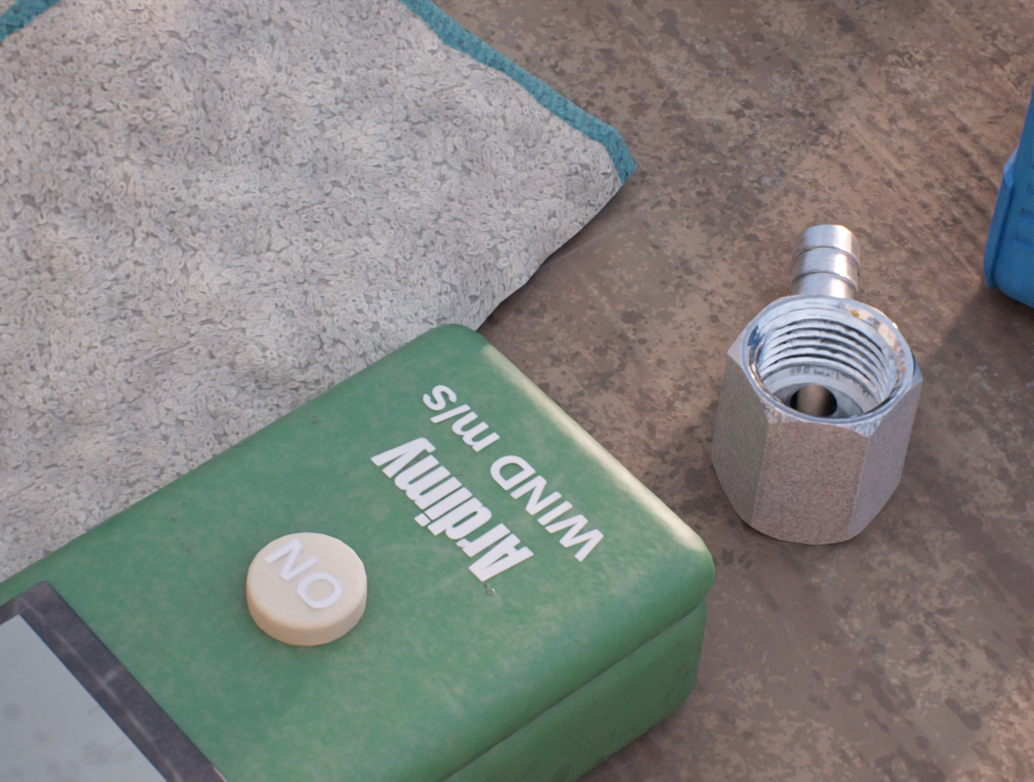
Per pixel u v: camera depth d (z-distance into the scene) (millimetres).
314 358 420
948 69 489
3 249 425
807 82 485
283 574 363
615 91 481
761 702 402
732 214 464
